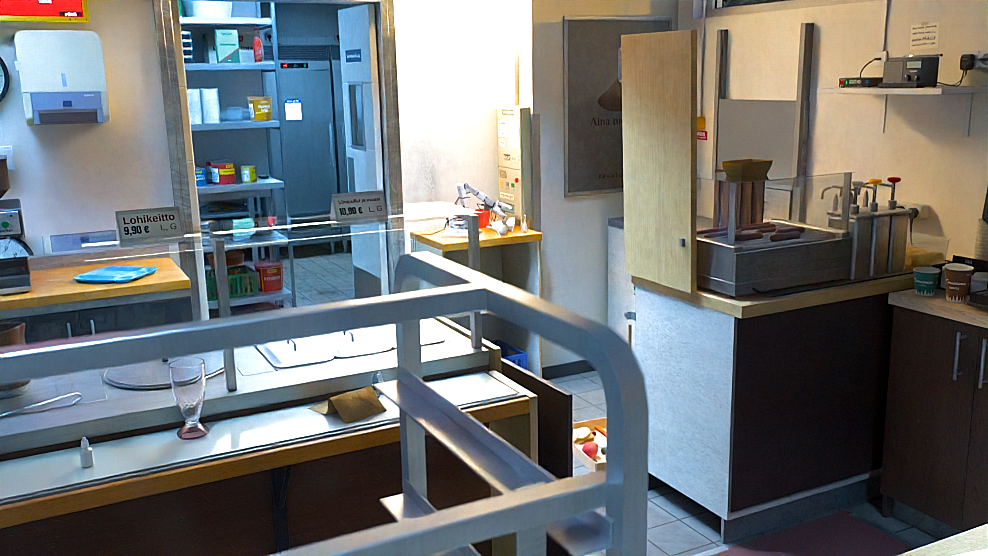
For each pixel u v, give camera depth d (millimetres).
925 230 3882
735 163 3239
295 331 746
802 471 3441
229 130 6540
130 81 4188
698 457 3432
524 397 2472
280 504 2415
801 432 3399
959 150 3702
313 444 2197
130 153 4244
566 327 702
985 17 3544
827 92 3878
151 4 4169
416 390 1004
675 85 3195
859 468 3590
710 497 3398
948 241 3793
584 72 4910
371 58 4745
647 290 3591
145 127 4253
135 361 692
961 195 3717
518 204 4946
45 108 3853
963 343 3127
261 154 6676
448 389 2517
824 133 4300
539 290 4916
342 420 2309
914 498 3384
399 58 4755
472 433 881
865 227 3417
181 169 4348
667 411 3570
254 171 6327
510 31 4862
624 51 3429
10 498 1936
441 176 4992
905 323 3323
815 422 3424
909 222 3947
